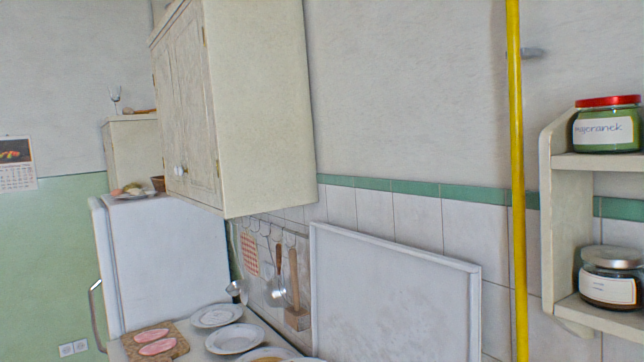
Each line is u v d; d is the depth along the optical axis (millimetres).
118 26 2917
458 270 784
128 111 2334
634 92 542
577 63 598
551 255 546
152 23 3033
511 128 636
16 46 2619
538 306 690
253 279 1865
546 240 549
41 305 2757
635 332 471
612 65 560
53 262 2782
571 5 595
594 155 490
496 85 714
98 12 2848
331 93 1154
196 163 1298
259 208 1168
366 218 1075
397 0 891
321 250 1217
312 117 1258
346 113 1104
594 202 591
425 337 869
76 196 2834
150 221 1803
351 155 1109
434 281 838
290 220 1462
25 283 2705
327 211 1238
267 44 1156
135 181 2343
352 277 1088
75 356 2876
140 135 2345
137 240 1779
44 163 2728
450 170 825
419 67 861
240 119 1126
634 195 557
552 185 538
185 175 1458
